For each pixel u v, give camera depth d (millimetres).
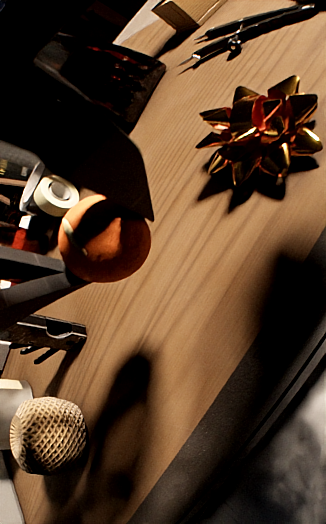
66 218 104
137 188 77
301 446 201
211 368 160
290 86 74
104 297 238
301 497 200
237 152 129
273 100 81
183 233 171
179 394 177
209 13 107
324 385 187
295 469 204
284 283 124
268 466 221
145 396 200
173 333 180
